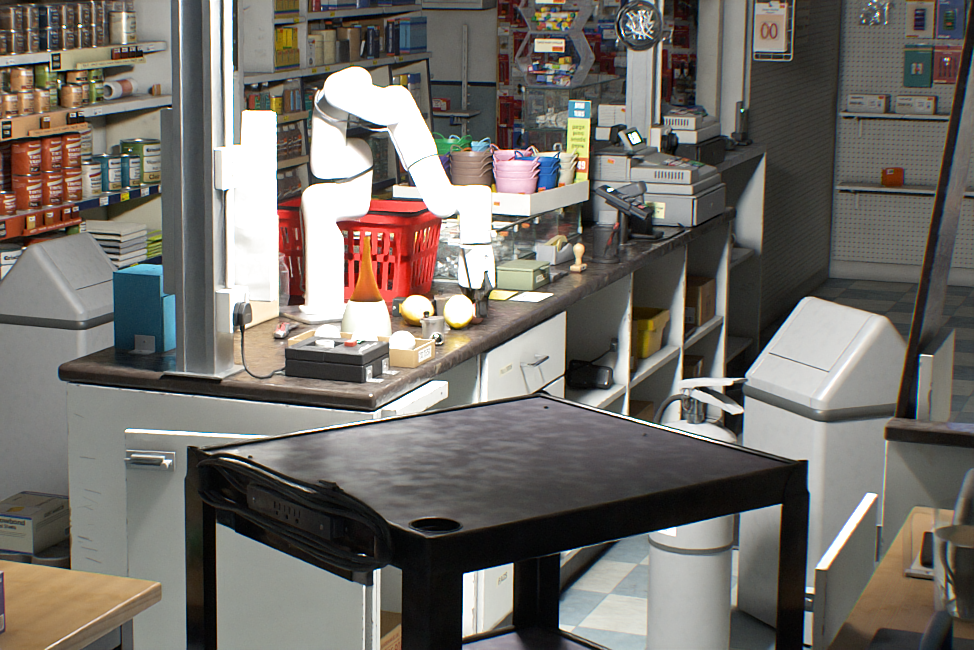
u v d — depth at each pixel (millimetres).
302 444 2965
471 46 11572
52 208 7077
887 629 2686
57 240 6417
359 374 4284
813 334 5275
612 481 2763
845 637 2727
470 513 2606
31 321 6331
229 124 4273
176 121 4271
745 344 8571
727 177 8625
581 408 3199
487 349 4830
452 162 6130
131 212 7988
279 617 4260
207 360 4340
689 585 4940
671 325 6646
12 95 6793
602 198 6721
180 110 4263
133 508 4279
